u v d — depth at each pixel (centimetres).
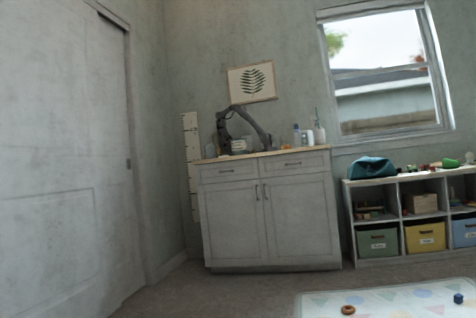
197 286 179.4
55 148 126.7
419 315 109.7
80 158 141.7
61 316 112.0
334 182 216.5
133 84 196.0
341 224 214.0
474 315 96.2
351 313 121.6
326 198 173.7
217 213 191.8
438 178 172.6
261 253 182.6
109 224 156.7
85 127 149.0
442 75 203.0
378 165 189.2
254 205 185.6
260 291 162.5
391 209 187.6
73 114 140.3
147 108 212.9
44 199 116.9
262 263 182.2
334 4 220.6
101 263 145.6
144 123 206.2
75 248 129.4
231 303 151.1
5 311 84.4
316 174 175.8
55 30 131.1
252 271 193.2
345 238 212.9
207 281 186.4
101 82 170.5
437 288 128.9
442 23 199.0
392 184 179.4
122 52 195.6
